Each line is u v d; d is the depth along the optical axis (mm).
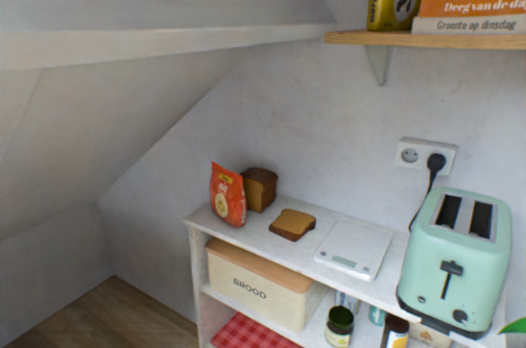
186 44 505
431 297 648
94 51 393
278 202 1103
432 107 814
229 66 1058
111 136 1047
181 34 469
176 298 1790
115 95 800
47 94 638
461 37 556
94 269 1974
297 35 771
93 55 399
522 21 518
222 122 1191
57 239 1747
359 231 929
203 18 502
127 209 1748
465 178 829
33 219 1480
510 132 750
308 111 993
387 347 881
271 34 672
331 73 917
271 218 1015
